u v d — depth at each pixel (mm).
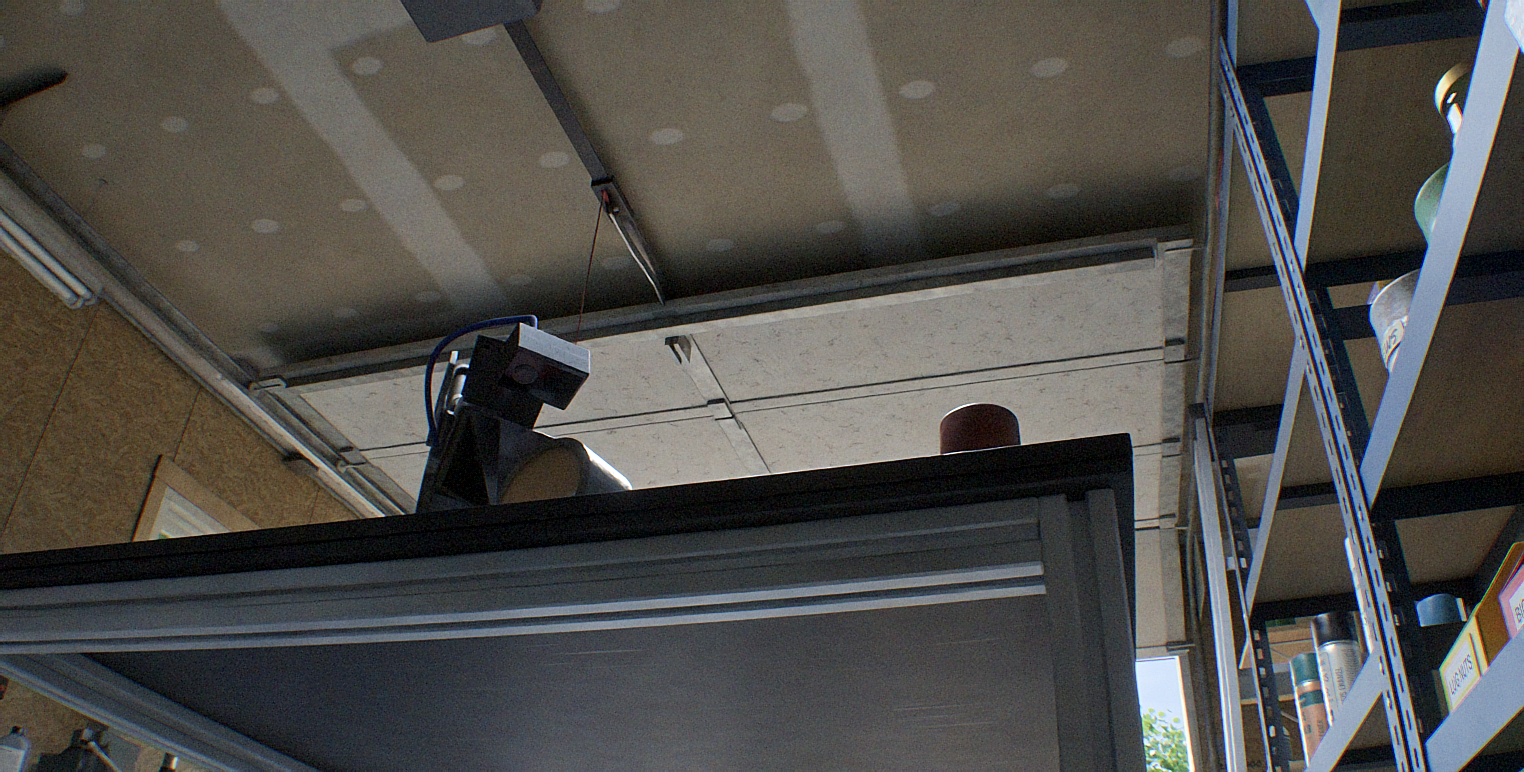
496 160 2683
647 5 2283
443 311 3210
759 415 3408
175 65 2415
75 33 2320
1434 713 973
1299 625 3058
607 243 2937
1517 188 728
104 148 2643
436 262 3021
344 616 591
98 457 3091
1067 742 447
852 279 2854
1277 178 1373
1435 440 1021
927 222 2826
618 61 2414
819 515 538
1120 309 2916
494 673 762
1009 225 2822
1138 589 4038
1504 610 794
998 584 519
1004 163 2637
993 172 2664
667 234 2900
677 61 2410
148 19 2296
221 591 629
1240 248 1817
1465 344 888
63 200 2650
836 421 3437
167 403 3405
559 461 791
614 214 2694
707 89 2477
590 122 2571
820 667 721
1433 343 890
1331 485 1603
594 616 572
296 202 2820
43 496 2869
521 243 2946
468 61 2418
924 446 3545
